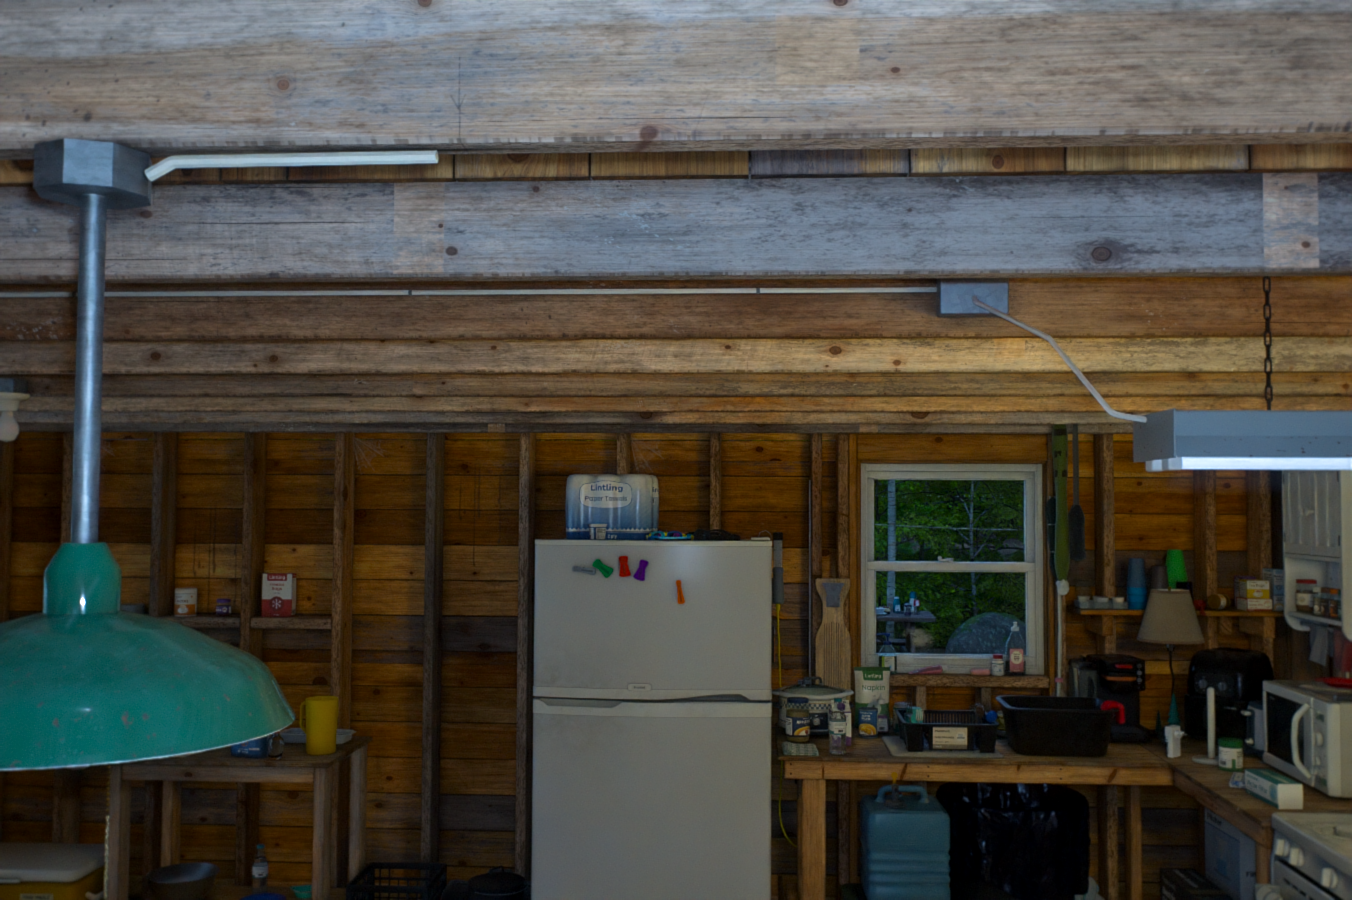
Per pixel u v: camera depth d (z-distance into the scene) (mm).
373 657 5524
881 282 2226
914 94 1015
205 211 1679
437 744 5435
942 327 2216
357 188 1667
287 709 1082
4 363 2956
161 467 5472
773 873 5381
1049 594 5209
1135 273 1611
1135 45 1006
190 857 5532
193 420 4810
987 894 4588
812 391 3443
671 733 4445
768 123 1021
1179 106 1001
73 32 1062
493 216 1654
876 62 1018
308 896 5178
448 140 1041
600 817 4451
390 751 5499
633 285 2254
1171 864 5270
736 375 3458
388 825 5484
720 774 4439
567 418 4720
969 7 1015
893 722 5011
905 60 1017
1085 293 2203
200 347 2928
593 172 1626
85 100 1058
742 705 4454
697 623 4463
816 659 5216
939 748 4613
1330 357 2767
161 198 1683
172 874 5209
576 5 1036
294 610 5496
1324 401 3950
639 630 4469
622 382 3477
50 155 1036
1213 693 4502
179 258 1678
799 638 5412
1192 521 5333
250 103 1049
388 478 5559
